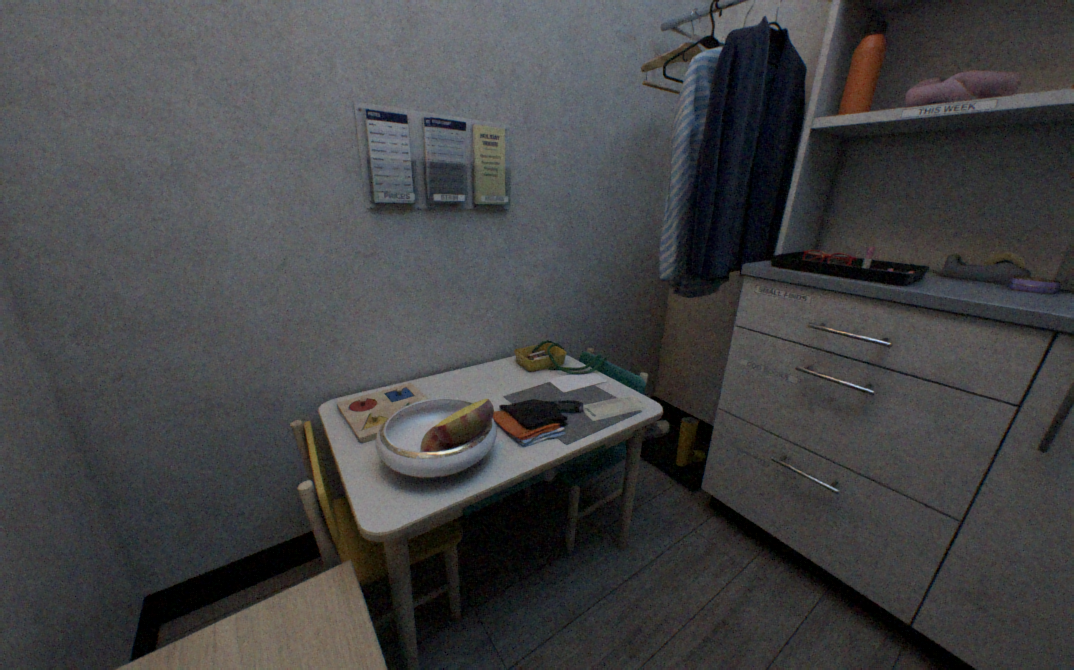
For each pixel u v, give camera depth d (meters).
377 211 1.030
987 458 0.807
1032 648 0.802
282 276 0.949
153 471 0.912
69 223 0.730
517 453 0.884
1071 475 0.723
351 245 1.017
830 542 1.081
